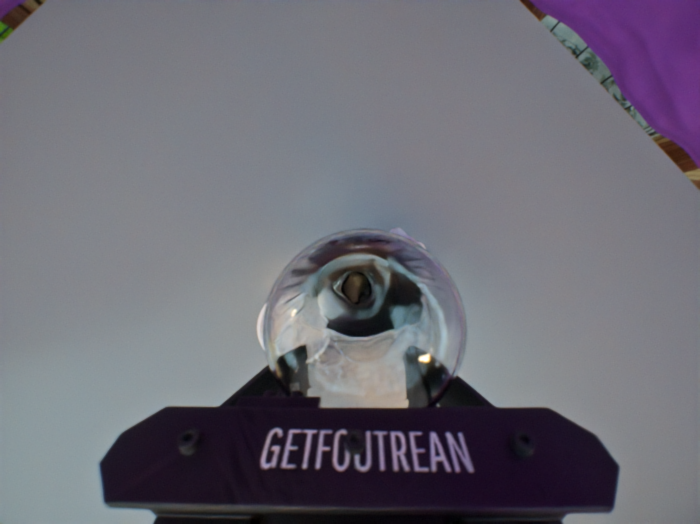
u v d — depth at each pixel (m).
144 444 0.061
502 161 0.282
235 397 0.107
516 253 0.281
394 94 0.284
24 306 0.281
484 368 0.279
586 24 0.272
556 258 0.281
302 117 0.284
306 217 0.282
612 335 0.279
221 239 0.282
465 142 0.283
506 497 0.052
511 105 0.283
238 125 0.284
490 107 0.283
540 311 0.280
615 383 0.279
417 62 0.284
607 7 0.251
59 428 0.279
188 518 0.074
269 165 0.283
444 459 0.058
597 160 0.282
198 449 0.060
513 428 0.063
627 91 0.278
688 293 0.280
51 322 0.281
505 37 0.284
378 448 0.060
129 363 0.280
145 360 0.280
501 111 0.283
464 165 0.282
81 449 0.279
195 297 0.281
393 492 0.053
